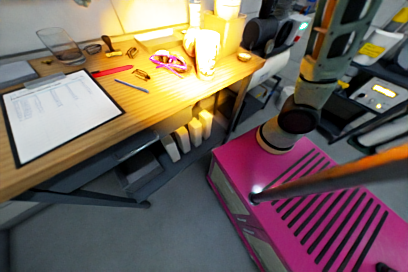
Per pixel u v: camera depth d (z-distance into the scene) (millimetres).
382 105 951
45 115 304
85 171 341
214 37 373
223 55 532
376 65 957
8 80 350
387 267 363
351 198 485
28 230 831
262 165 544
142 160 911
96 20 490
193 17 603
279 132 491
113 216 905
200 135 893
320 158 581
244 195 470
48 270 735
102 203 500
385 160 123
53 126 288
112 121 311
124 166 878
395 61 881
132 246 820
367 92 975
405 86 826
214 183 837
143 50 538
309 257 380
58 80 383
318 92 343
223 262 803
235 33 496
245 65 518
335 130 1345
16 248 778
